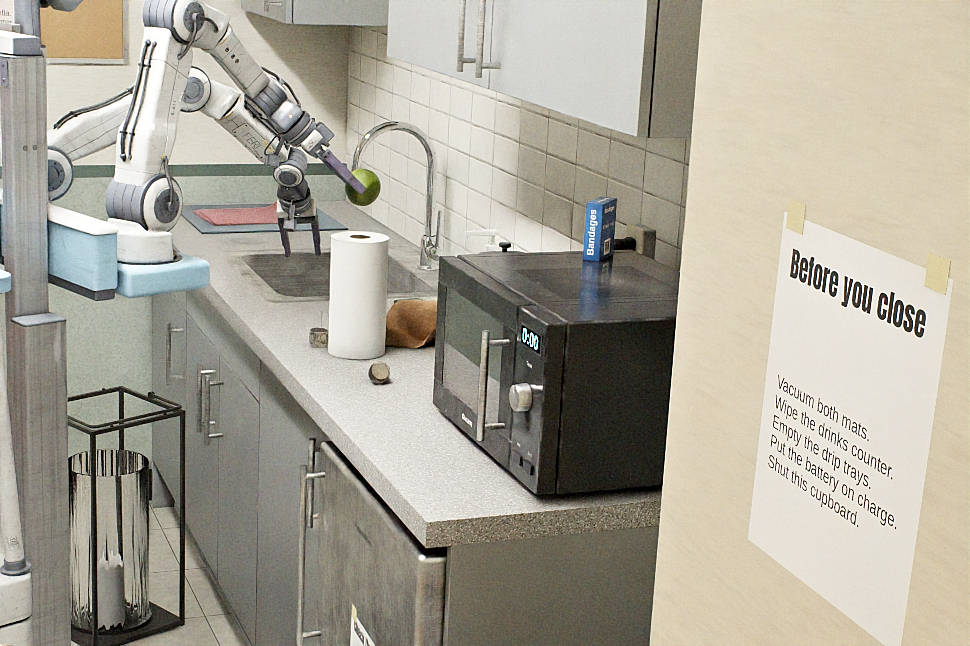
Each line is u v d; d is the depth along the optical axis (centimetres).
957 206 107.5
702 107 139.1
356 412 279.7
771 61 128.4
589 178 319.5
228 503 377.5
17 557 276.6
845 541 121.5
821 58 121.8
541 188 342.0
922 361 111.7
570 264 272.9
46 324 277.3
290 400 318.3
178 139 461.0
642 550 245.8
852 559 120.7
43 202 278.4
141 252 280.1
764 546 132.6
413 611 238.7
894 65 113.3
